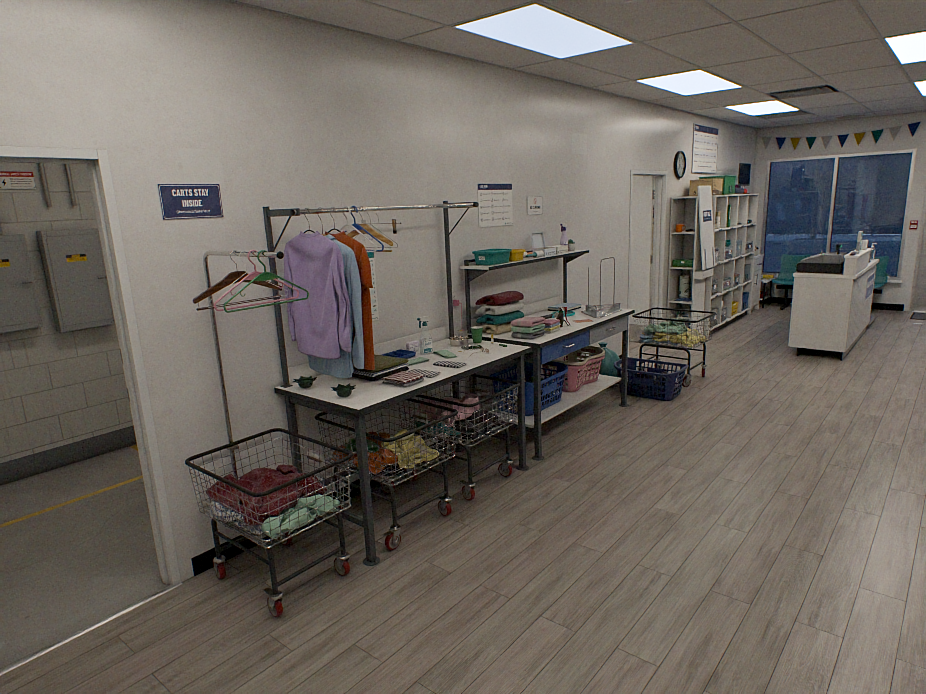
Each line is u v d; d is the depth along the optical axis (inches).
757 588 111.44
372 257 149.14
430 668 95.48
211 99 114.07
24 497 161.13
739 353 275.72
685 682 90.61
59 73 95.13
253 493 99.77
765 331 317.17
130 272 106.65
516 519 139.33
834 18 143.13
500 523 137.88
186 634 105.61
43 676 97.24
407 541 132.07
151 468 113.83
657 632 101.26
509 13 128.42
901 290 352.72
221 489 117.58
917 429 181.12
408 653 98.89
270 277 103.36
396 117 150.01
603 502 145.45
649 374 214.67
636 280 298.99
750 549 123.73
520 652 98.06
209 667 97.67
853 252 251.43
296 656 99.28
